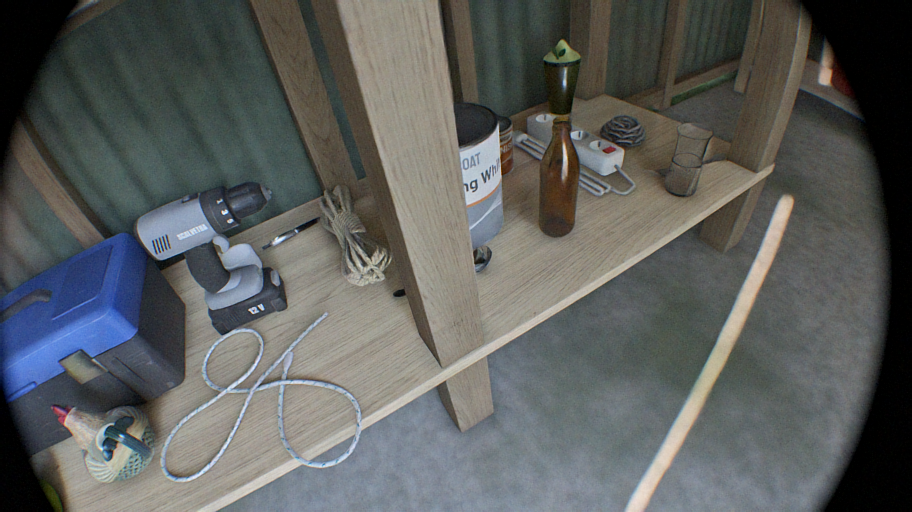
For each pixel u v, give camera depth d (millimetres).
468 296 456
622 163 786
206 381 557
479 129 582
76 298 464
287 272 711
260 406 521
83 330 438
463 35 855
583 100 1019
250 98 770
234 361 583
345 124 899
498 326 553
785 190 968
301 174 907
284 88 650
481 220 640
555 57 851
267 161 850
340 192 734
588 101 1010
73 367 450
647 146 817
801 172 1011
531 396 699
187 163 767
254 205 531
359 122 307
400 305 610
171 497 443
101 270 499
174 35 637
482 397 629
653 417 634
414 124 297
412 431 689
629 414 645
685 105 1372
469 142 549
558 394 693
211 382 561
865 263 753
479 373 577
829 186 952
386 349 556
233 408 524
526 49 1016
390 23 246
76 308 452
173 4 607
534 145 888
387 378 522
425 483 622
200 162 790
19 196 616
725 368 667
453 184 350
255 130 803
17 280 693
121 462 417
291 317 629
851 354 623
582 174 766
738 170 715
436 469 636
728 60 1443
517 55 1008
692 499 534
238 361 582
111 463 400
